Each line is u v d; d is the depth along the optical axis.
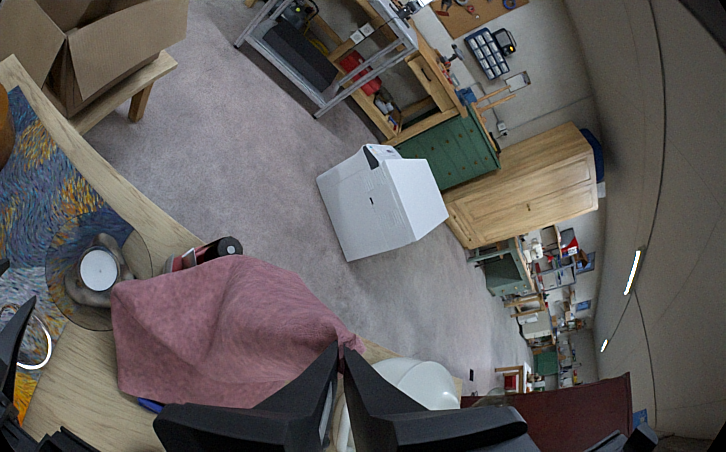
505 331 4.388
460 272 3.164
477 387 2.670
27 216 0.117
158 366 0.174
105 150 0.718
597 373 5.363
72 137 0.169
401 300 1.969
